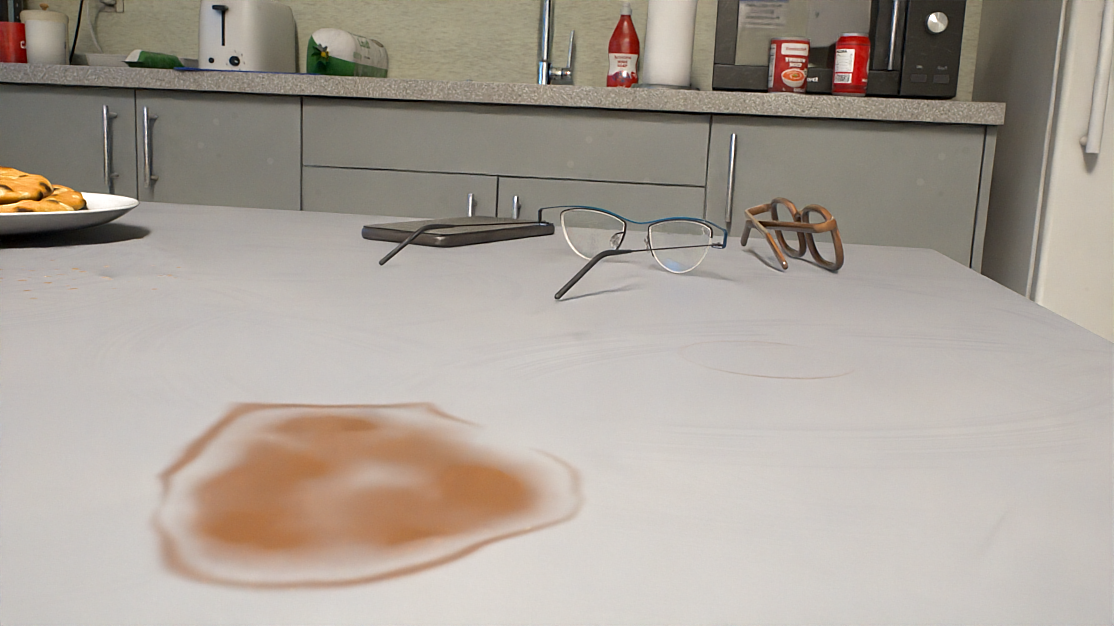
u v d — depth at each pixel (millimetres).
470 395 304
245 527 196
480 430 269
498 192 2162
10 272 490
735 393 321
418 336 386
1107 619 176
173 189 2270
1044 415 312
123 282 477
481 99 2095
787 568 190
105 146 2231
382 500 215
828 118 2082
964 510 226
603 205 2132
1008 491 240
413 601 170
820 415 300
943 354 398
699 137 2081
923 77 2111
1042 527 218
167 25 2817
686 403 306
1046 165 1894
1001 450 273
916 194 2035
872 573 190
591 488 229
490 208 2169
